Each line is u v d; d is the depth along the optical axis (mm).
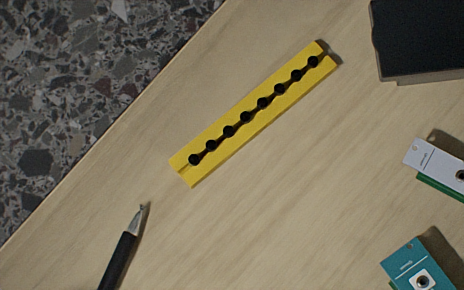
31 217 809
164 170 815
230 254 800
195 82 831
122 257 789
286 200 808
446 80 824
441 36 808
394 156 814
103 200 811
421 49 806
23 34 1757
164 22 1757
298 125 821
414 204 806
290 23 840
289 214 806
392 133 818
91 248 803
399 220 803
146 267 799
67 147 1712
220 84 830
